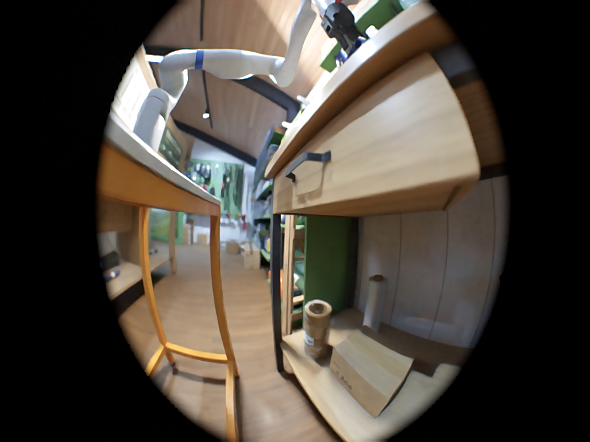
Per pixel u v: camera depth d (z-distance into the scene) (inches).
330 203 7.19
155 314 7.19
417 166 3.01
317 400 6.52
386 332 15.15
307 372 10.68
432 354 5.70
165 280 28.77
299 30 9.48
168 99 5.64
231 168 130.01
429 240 14.20
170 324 13.86
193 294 31.05
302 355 13.73
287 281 25.41
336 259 27.07
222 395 6.75
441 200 5.45
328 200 7.29
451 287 8.65
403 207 9.68
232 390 6.83
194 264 56.08
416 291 14.62
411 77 2.59
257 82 53.53
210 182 116.27
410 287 15.92
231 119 89.04
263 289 49.79
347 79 4.64
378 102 4.25
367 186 4.97
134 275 11.43
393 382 4.32
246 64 10.59
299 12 7.55
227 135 111.41
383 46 2.57
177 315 18.17
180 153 40.62
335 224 27.55
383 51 2.74
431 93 2.06
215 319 24.83
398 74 3.08
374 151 4.64
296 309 30.79
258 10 21.24
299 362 12.40
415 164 3.07
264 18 24.97
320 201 7.98
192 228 99.39
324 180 7.74
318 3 5.53
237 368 12.31
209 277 48.10
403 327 14.68
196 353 9.55
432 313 10.46
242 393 8.72
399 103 3.35
